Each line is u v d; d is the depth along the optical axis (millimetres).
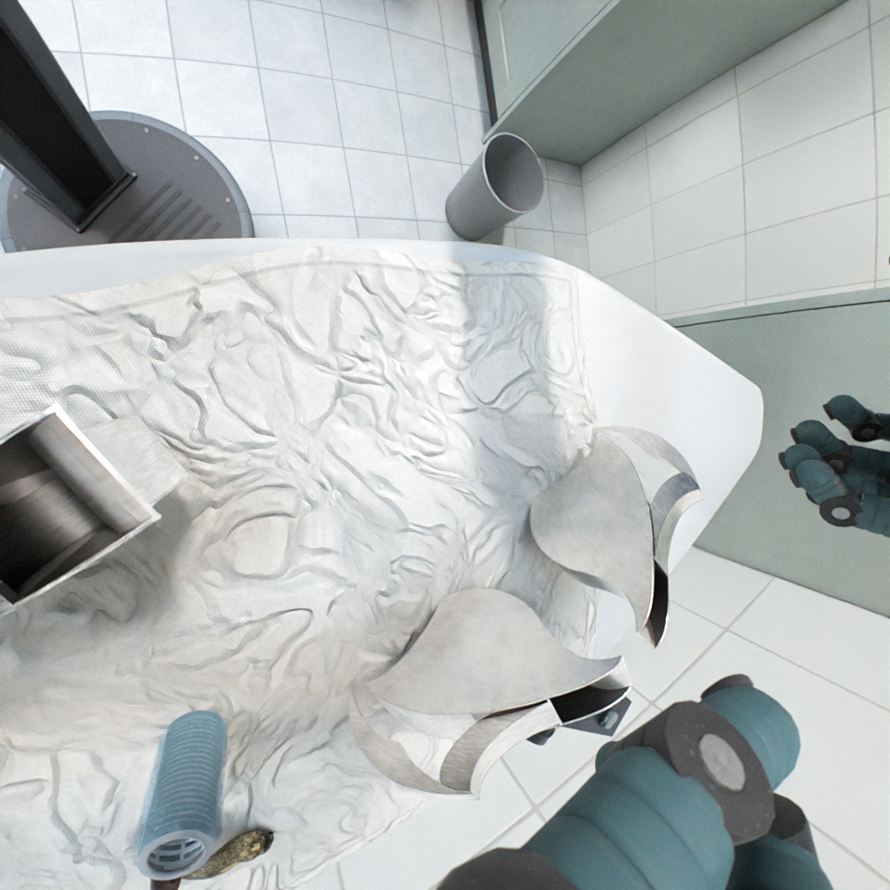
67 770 136
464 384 212
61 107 360
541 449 251
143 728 151
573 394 259
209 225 639
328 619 191
